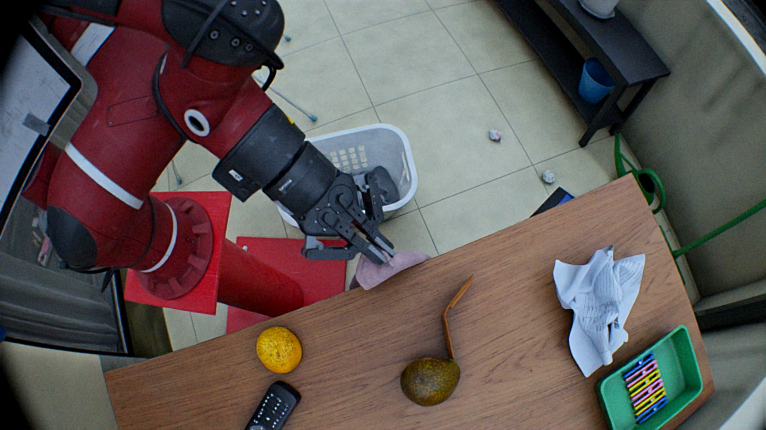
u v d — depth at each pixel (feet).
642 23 3.523
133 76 1.049
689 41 2.925
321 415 1.775
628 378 1.693
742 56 2.264
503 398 1.763
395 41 5.636
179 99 0.947
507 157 4.899
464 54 5.496
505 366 1.817
